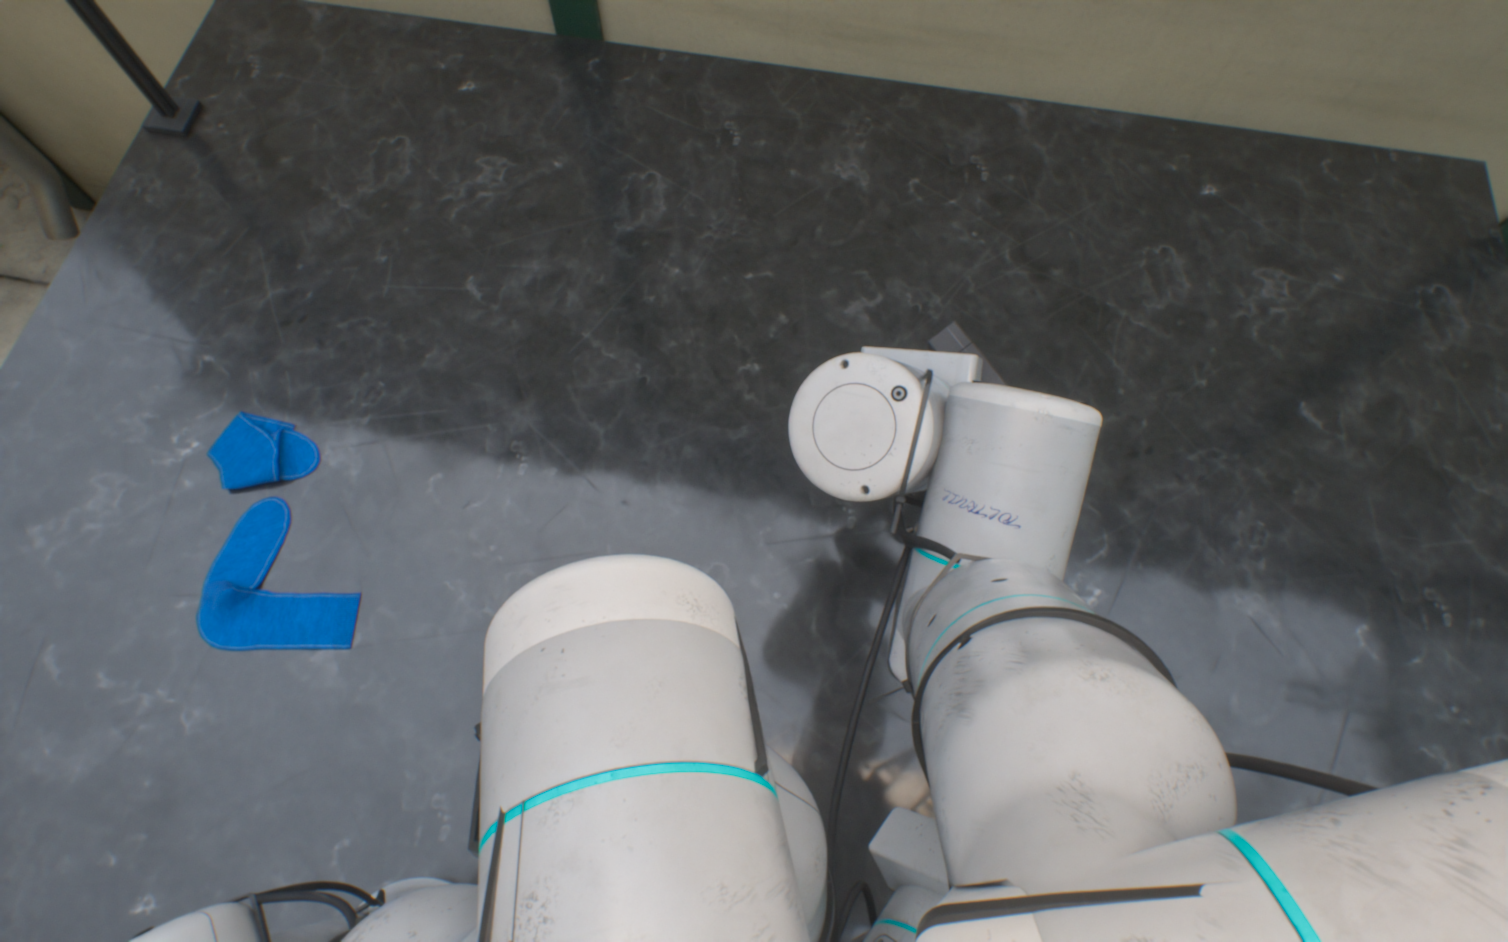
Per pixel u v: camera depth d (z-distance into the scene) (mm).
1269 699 918
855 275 1123
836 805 528
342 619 934
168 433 1020
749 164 1193
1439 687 926
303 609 937
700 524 985
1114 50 1256
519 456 1015
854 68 1372
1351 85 1236
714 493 1001
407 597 947
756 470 1013
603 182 1177
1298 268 1139
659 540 977
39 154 1963
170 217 1143
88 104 1827
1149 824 247
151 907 826
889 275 1124
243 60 1254
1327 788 303
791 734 897
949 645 372
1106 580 967
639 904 226
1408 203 1184
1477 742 905
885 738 897
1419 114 1258
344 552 966
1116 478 1016
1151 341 1091
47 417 1026
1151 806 261
